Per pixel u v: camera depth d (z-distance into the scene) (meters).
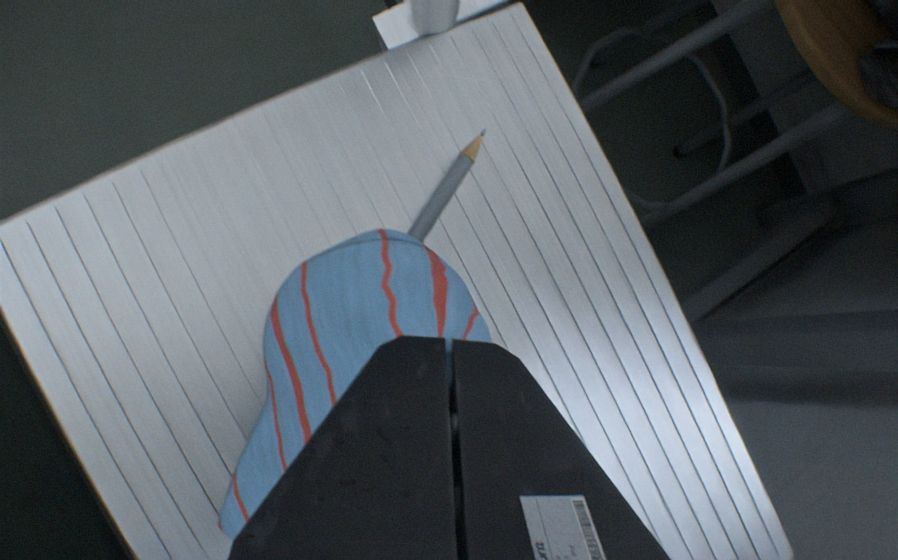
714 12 1.246
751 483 0.269
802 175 1.254
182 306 0.207
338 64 1.039
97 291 0.198
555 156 0.257
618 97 1.206
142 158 0.208
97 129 0.908
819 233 1.259
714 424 0.267
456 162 0.235
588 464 0.107
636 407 0.256
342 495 0.093
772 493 0.551
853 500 0.480
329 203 0.226
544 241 0.250
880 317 0.525
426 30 0.243
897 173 0.954
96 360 0.195
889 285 0.832
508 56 0.256
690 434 0.263
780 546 0.271
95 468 0.192
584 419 0.248
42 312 0.192
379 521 0.090
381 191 0.233
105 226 0.201
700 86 1.277
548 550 0.089
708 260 1.228
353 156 0.230
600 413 0.249
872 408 0.585
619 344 0.255
